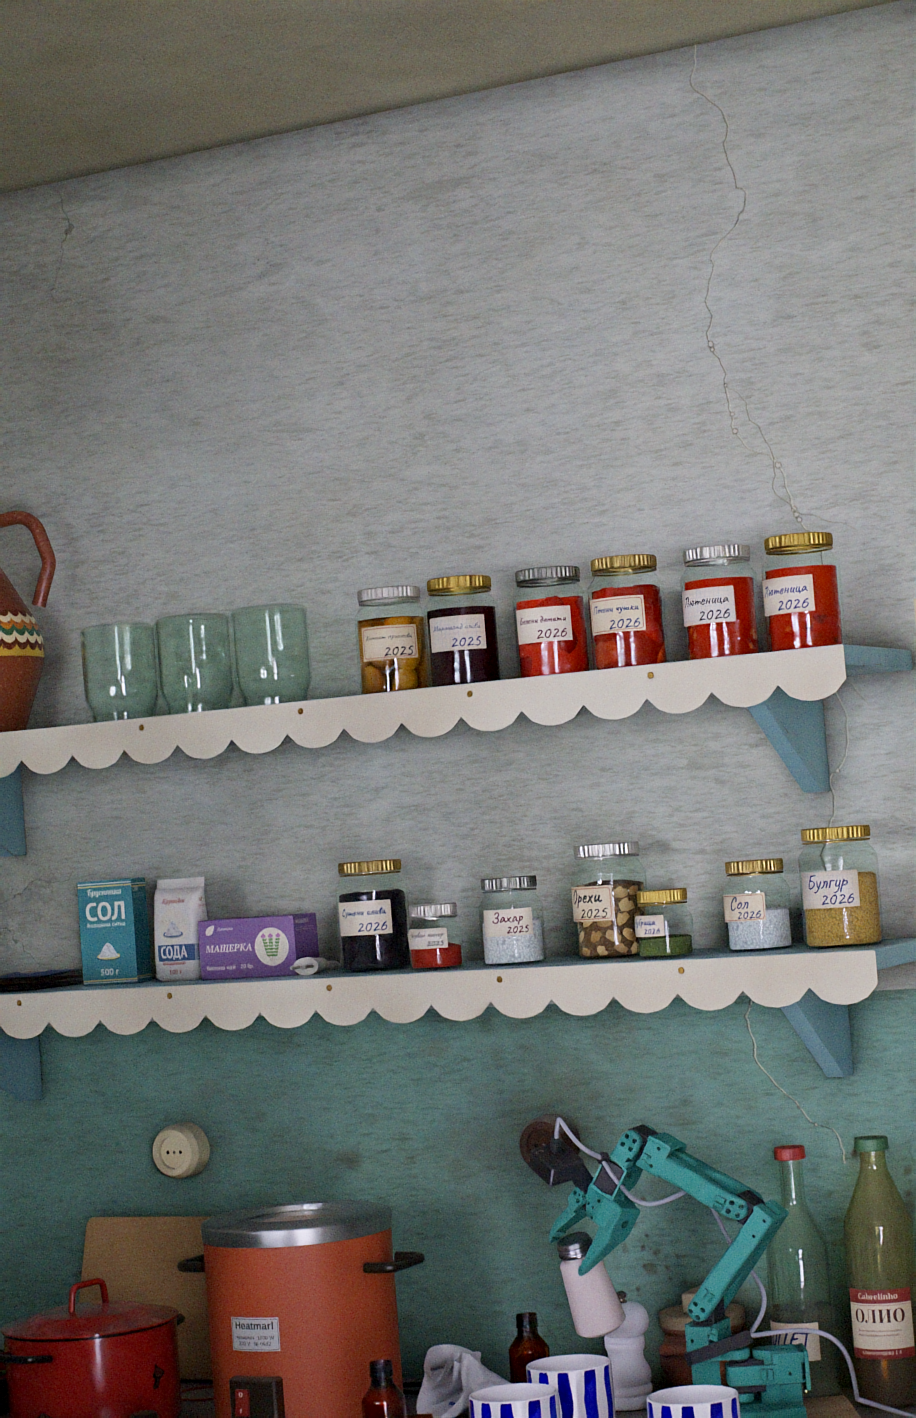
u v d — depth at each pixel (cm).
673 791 316.4
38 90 314.9
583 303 322.5
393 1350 299.4
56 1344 306.2
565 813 322.7
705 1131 314.0
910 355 304.1
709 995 291.3
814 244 309.4
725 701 288.8
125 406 352.0
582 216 322.7
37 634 345.7
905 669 301.6
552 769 323.5
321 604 338.2
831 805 307.6
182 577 347.6
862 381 306.6
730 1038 312.8
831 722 307.7
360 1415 293.9
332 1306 293.5
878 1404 285.2
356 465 336.2
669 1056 316.2
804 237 310.0
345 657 336.6
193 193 347.7
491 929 308.3
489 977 303.3
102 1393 305.9
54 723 356.4
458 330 330.0
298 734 312.6
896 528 304.6
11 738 331.0
